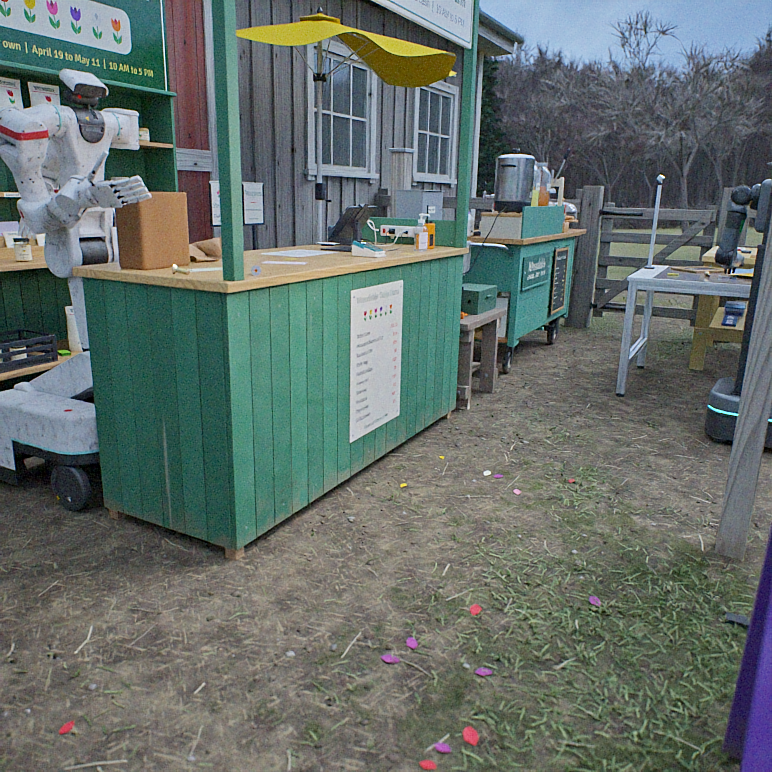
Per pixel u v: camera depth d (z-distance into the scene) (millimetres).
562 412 3775
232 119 1821
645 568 2194
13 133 2125
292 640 1803
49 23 3650
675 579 2134
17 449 2541
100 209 2454
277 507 2310
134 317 2129
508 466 3000
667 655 1776
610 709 1558
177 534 2344
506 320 4504
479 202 6455
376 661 1729
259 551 2245
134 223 2114
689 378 4559
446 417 3618
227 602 1963
